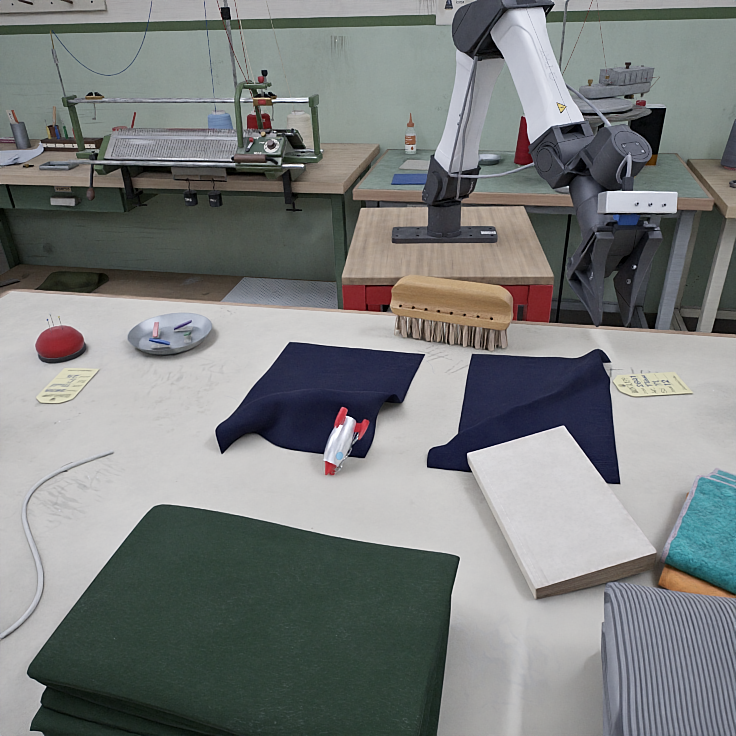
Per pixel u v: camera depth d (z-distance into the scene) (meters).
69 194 2.475
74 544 0.614
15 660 0.509
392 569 0.483
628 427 0.745
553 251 2.730
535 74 0.913
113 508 0.655
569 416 0.764
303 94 2.622
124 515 0.646
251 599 0.464
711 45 2.258
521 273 1.103
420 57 2.466
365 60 2.511
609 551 0.550
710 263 2.623
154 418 0.790
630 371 0.849
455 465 0.692
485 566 0.575
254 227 2.958
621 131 0.837
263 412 0.740
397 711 0.389
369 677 0.409
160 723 0.415
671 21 2.247
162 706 0.400
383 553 0.498
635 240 0.836
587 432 0.736
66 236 3.189
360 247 1.235
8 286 3.014
